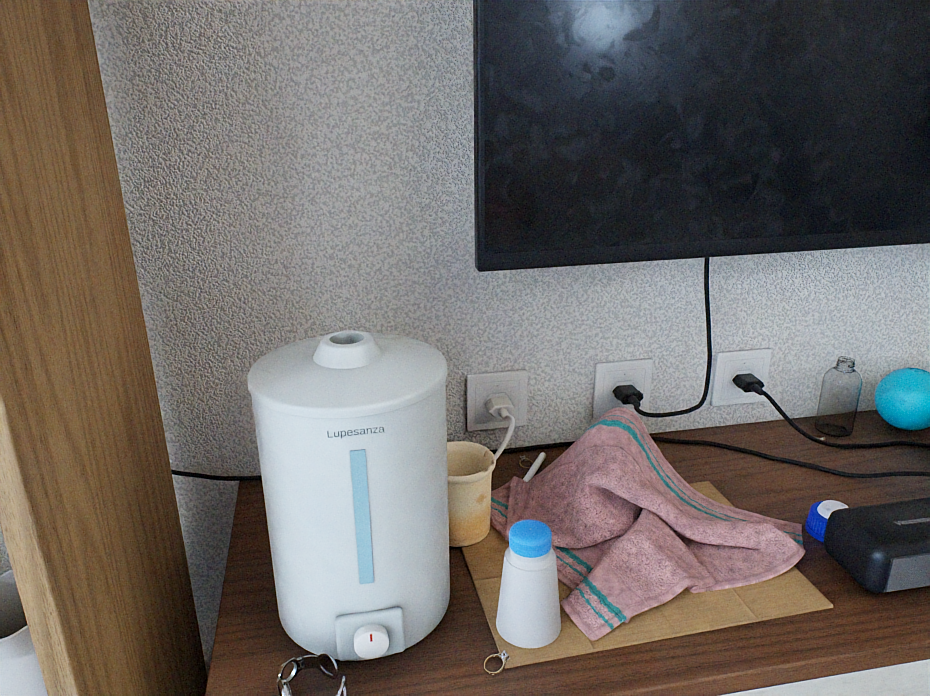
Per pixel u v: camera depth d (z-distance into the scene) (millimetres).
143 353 843
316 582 652
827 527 807
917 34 873
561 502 879
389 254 921
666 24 813
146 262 869
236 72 816
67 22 671
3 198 503
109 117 808
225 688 658
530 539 667
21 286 521
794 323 1073
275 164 858
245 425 965
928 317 1115
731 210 907
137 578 747
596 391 1039
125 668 685
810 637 708
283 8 803
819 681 697
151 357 910
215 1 788
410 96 860
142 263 868
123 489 723
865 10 851
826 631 715
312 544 638
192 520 999
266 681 664
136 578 743
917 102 904
